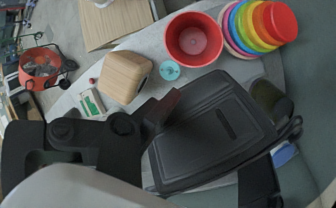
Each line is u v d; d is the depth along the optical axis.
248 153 0.051
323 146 0.089
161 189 0.065
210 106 0.076
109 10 0.436
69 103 0.467
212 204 0.272
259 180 0.051
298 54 0.161
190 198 0.331
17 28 1.203
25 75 0.776
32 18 1.234
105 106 0.420
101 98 0.411
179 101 0.088
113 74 0.252
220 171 0.055
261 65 0.263
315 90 0.127
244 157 0.051
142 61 0.277
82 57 1.347
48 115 0.573
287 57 0.214
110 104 0.412
